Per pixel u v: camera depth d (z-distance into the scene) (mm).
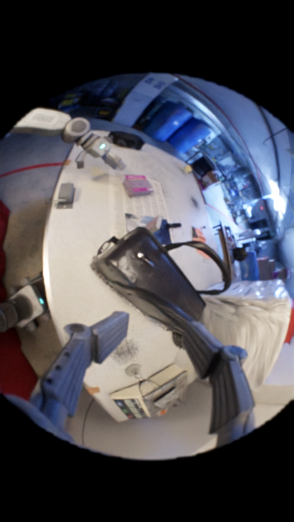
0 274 483
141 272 200
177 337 424
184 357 487
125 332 78
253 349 251
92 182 346
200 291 278
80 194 321
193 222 653
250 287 413
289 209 1104
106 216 370
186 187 698
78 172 312
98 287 331
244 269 2378
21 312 368
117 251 189
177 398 304
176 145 2694
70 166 291
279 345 163
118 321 67
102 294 335
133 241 201
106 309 334
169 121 1515
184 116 1251
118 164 278
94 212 347
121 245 196
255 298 301
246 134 1027
